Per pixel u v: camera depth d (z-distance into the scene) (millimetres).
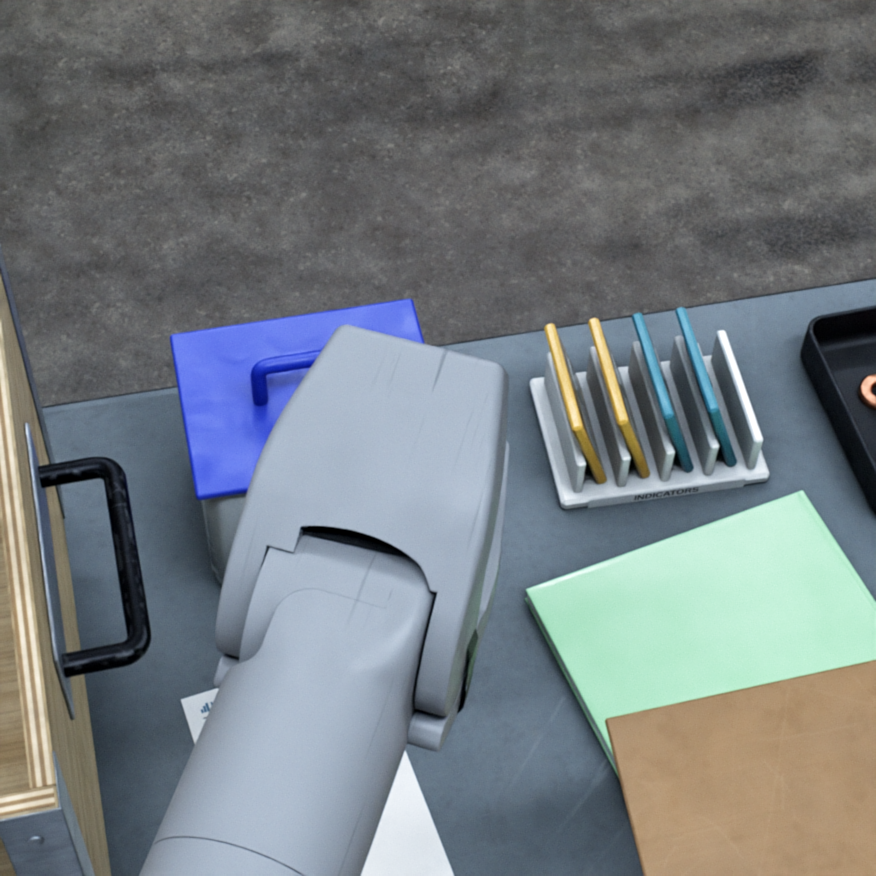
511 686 958
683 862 745
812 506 1015
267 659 591
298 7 2436
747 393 1074
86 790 785
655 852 745
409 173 2258
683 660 956
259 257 2173
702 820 751
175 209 2217
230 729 578
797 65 2382
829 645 963
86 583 991
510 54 2387
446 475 607
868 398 1062
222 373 951
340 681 585
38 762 643
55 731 676
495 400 618
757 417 1064
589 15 2434
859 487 1036
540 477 1037
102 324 2109
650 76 2366
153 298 2133
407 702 606
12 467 717
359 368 624
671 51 2394
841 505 1028
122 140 2285
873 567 1004
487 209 2223
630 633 966
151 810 914
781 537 1003
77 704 823
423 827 910
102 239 2186
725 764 759
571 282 2156
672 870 744
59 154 2269
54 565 800
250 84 2347
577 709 950
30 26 2407
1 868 661
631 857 902
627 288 2151
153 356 2082
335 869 561
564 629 967
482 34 2409
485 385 620
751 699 768
